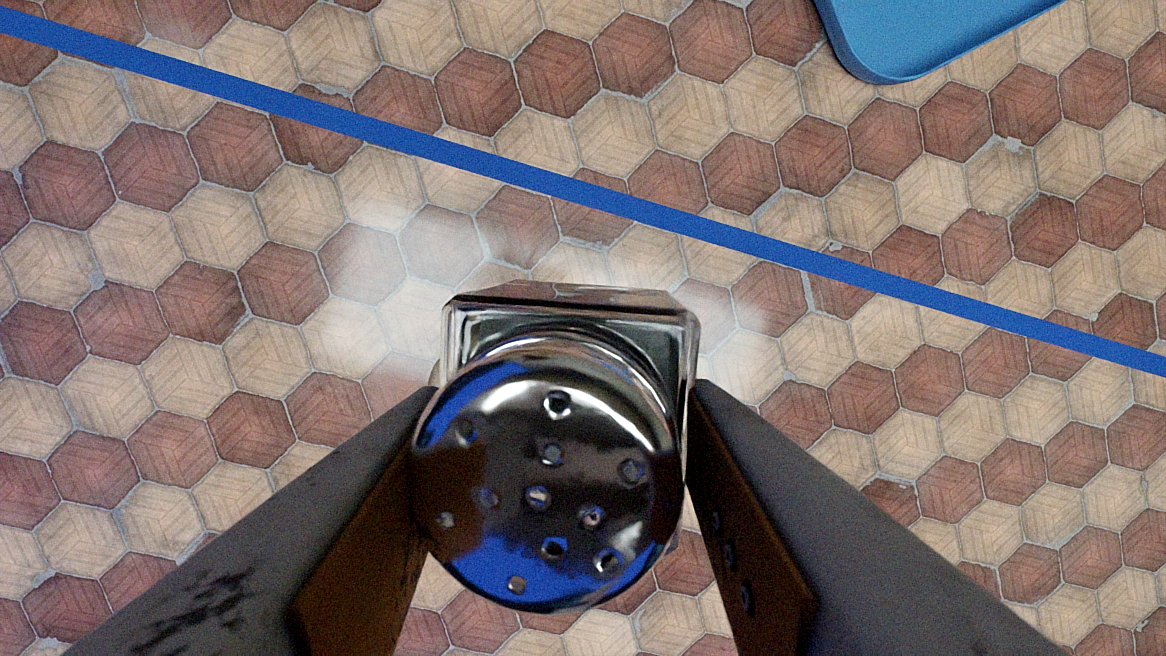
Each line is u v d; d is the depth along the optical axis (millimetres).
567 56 337
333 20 324
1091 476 406
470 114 337
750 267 364
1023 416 395
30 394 336
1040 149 370
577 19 335
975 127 364
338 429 355
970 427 393
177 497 352
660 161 350
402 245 343
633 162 349
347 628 53
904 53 352
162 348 339
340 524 56
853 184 363
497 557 69
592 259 354
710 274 362
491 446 67
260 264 338
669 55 342
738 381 373
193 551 357
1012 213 374
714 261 361
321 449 356
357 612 55
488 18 331
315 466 66
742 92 349
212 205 331
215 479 352
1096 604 421
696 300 364
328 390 351
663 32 340
